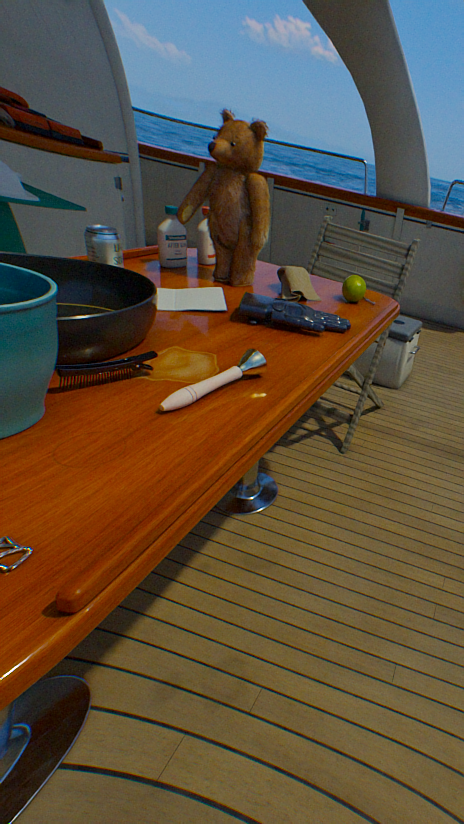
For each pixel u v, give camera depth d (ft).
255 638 3.473
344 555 4.382
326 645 3.536
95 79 8.432
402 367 7.750
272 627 3.582
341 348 2.822
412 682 3.403
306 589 3.961
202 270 3.998
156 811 2.695
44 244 6.317
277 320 3.040
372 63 9.416
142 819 2.681
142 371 2.222
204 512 1.568
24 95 7.620
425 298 12.053
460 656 3.671
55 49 7.934
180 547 4.090
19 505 1.380
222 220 3.564
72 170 6.440
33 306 1.465
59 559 1.240
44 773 2.798
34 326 1.498
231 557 4.106
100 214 6.976
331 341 3.083
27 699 3.018
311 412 6.655
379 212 11.431
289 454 5.644
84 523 1.351
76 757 2.844
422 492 5.477
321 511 4.856
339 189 11.388
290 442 5.877
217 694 3.087
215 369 2.389
